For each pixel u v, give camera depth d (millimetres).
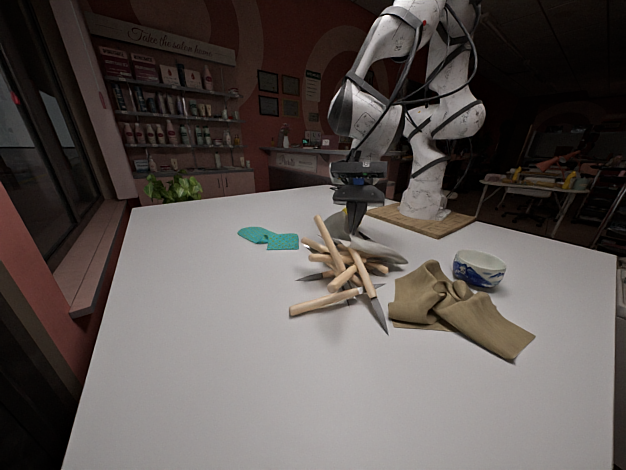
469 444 204
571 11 3210
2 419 467
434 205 757
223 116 2480
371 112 456
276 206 962
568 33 3823
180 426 213
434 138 719
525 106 8699
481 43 4245
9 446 467
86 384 248
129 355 282
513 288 431
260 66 2646
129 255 529
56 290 606
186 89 2104
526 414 228
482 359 286
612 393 249
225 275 456
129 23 1856
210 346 297
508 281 453
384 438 207
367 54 456
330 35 3064
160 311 356
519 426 218
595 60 4971
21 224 535
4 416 473
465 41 565
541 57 4858
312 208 942
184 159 2463
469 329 312
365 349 297
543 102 8292
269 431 211
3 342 454
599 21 3451
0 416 465
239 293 402
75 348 622
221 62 2336
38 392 516
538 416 226
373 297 362
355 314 358
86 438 203
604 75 5966
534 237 679
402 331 327
